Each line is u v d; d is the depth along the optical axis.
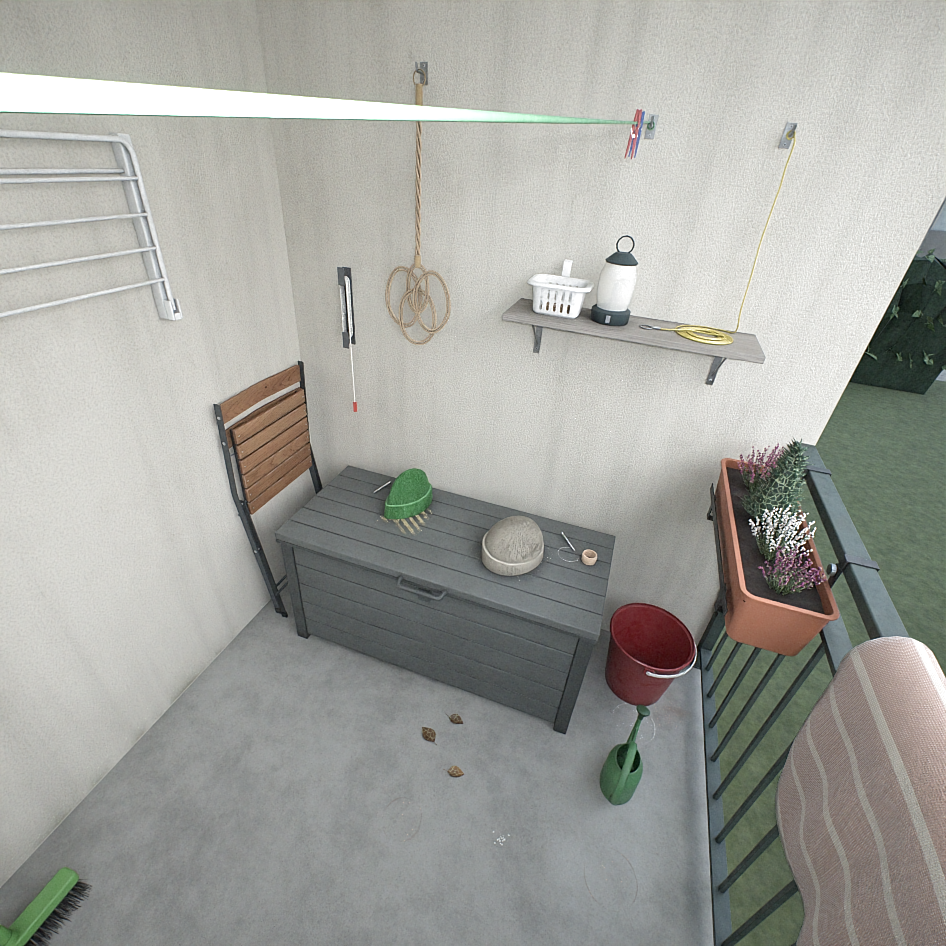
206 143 1.300
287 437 1.837
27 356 1.029
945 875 0.575
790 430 1.432
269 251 1.603
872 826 0.708
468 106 1.295
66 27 0.959
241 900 1.265
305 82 1.396
